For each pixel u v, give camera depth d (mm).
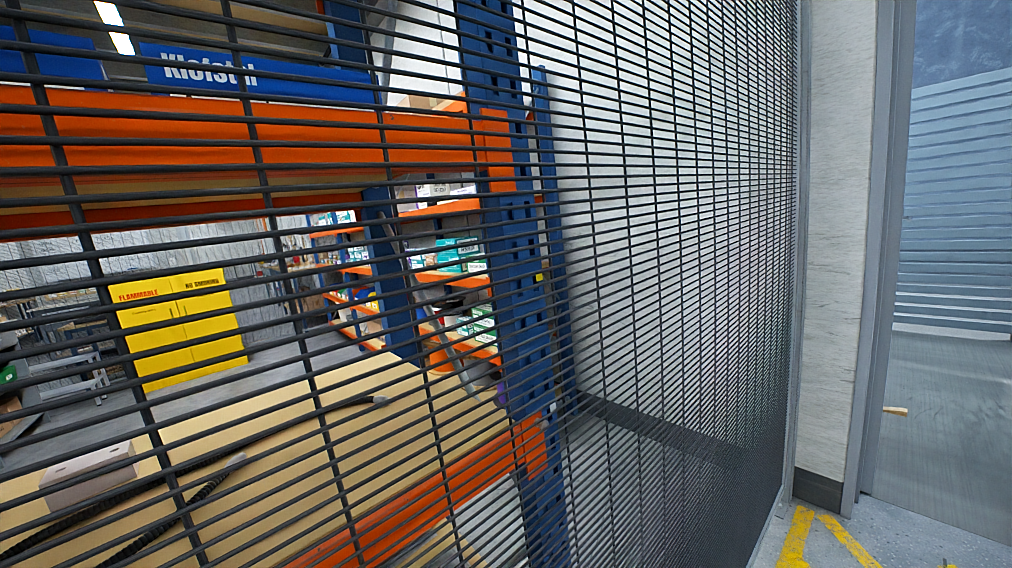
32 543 343
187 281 3415
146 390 3258
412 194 2778
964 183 2219
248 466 448
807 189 1075
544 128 1794
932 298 2443
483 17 386
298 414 576
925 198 2369
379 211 784
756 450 957
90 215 501
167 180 247
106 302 154
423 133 350
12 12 128
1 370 2603
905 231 2480
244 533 339
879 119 949
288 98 192
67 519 366
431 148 253
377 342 3491
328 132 294
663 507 565
